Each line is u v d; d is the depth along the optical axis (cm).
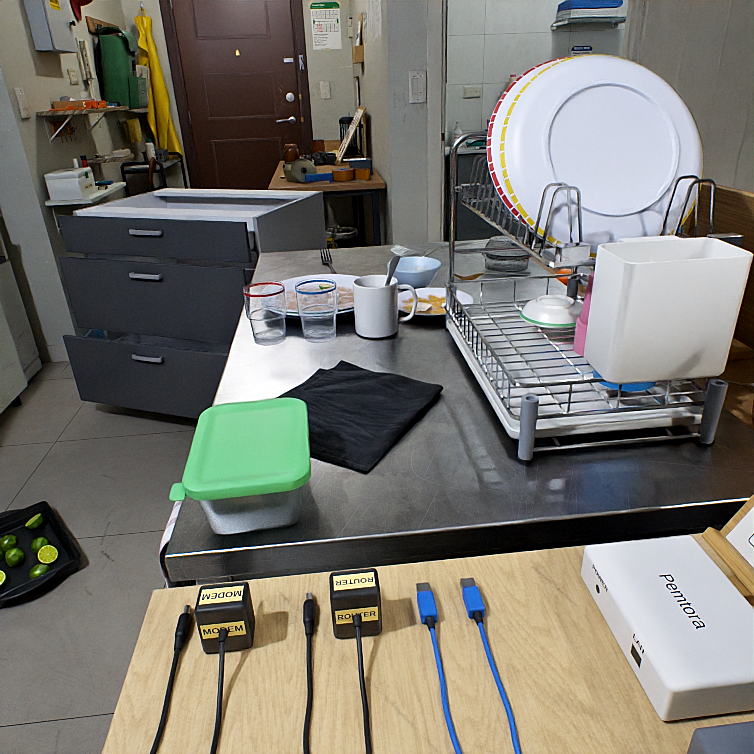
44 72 286.7
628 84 67.2
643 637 43.0
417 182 264.6
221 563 58.8
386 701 43.3
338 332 109.2
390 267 98.5
